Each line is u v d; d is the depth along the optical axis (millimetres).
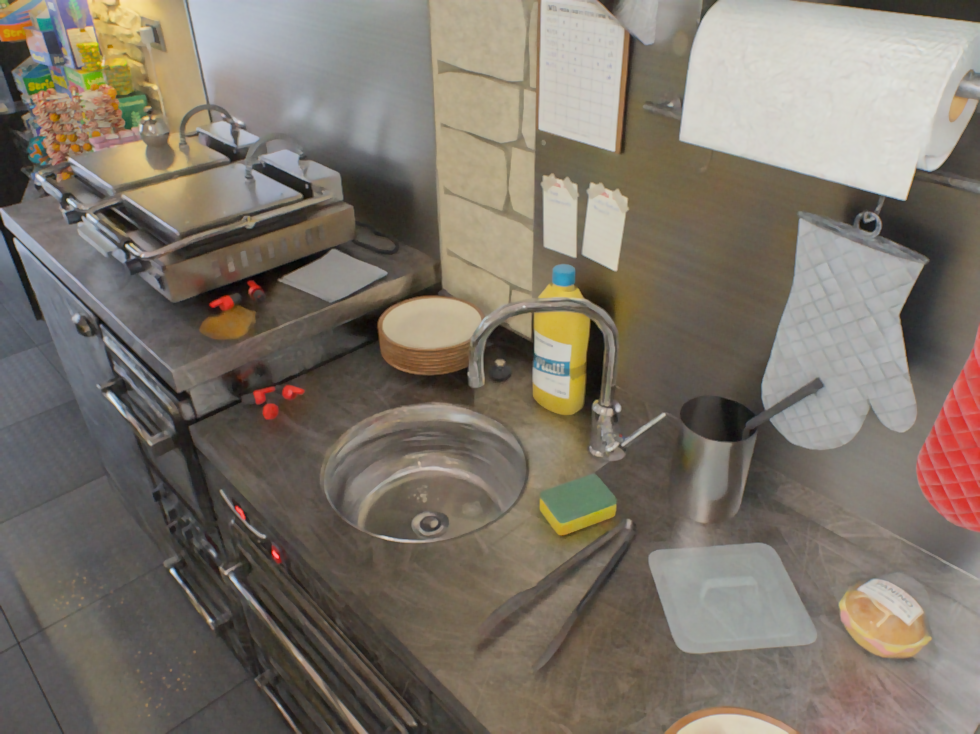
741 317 1044
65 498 2415
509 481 1296
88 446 2625
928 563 982
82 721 1793
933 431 844
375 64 1449
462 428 1338
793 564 1027
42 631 2002
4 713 1812
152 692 1853
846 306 855
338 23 1485
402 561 1039
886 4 768
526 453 1220
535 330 1254
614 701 865
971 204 782
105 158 1659
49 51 2336
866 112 635
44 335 3235
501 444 1296
